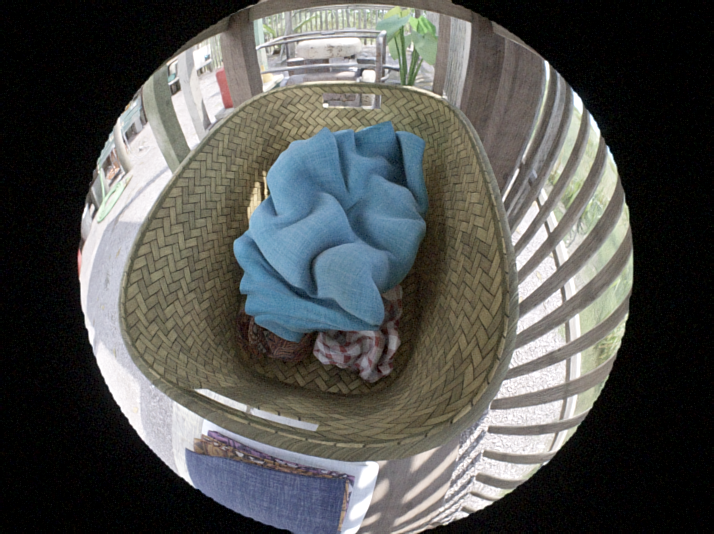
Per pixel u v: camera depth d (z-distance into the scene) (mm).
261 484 201
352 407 266
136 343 165
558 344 634
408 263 300
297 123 472
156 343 205
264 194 506
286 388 334
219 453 231
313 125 479
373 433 156
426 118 412
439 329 308
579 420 163
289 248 281
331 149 322
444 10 216
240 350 399
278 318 283
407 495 264
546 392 330
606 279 229
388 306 378
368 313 234
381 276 277
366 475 273
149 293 231
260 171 477
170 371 175
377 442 133
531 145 535
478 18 185
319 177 337
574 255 337
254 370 381
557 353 340
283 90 407
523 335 491
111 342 619
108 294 739
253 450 270
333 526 159
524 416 528
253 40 330
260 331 387
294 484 208
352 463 292
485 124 412
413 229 300
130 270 201
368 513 243
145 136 1627
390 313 391
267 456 261
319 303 311
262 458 251
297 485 207
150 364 153
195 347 284
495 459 394
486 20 177
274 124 452
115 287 761
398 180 410
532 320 690
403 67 1373
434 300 358
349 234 320
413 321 425
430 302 373
